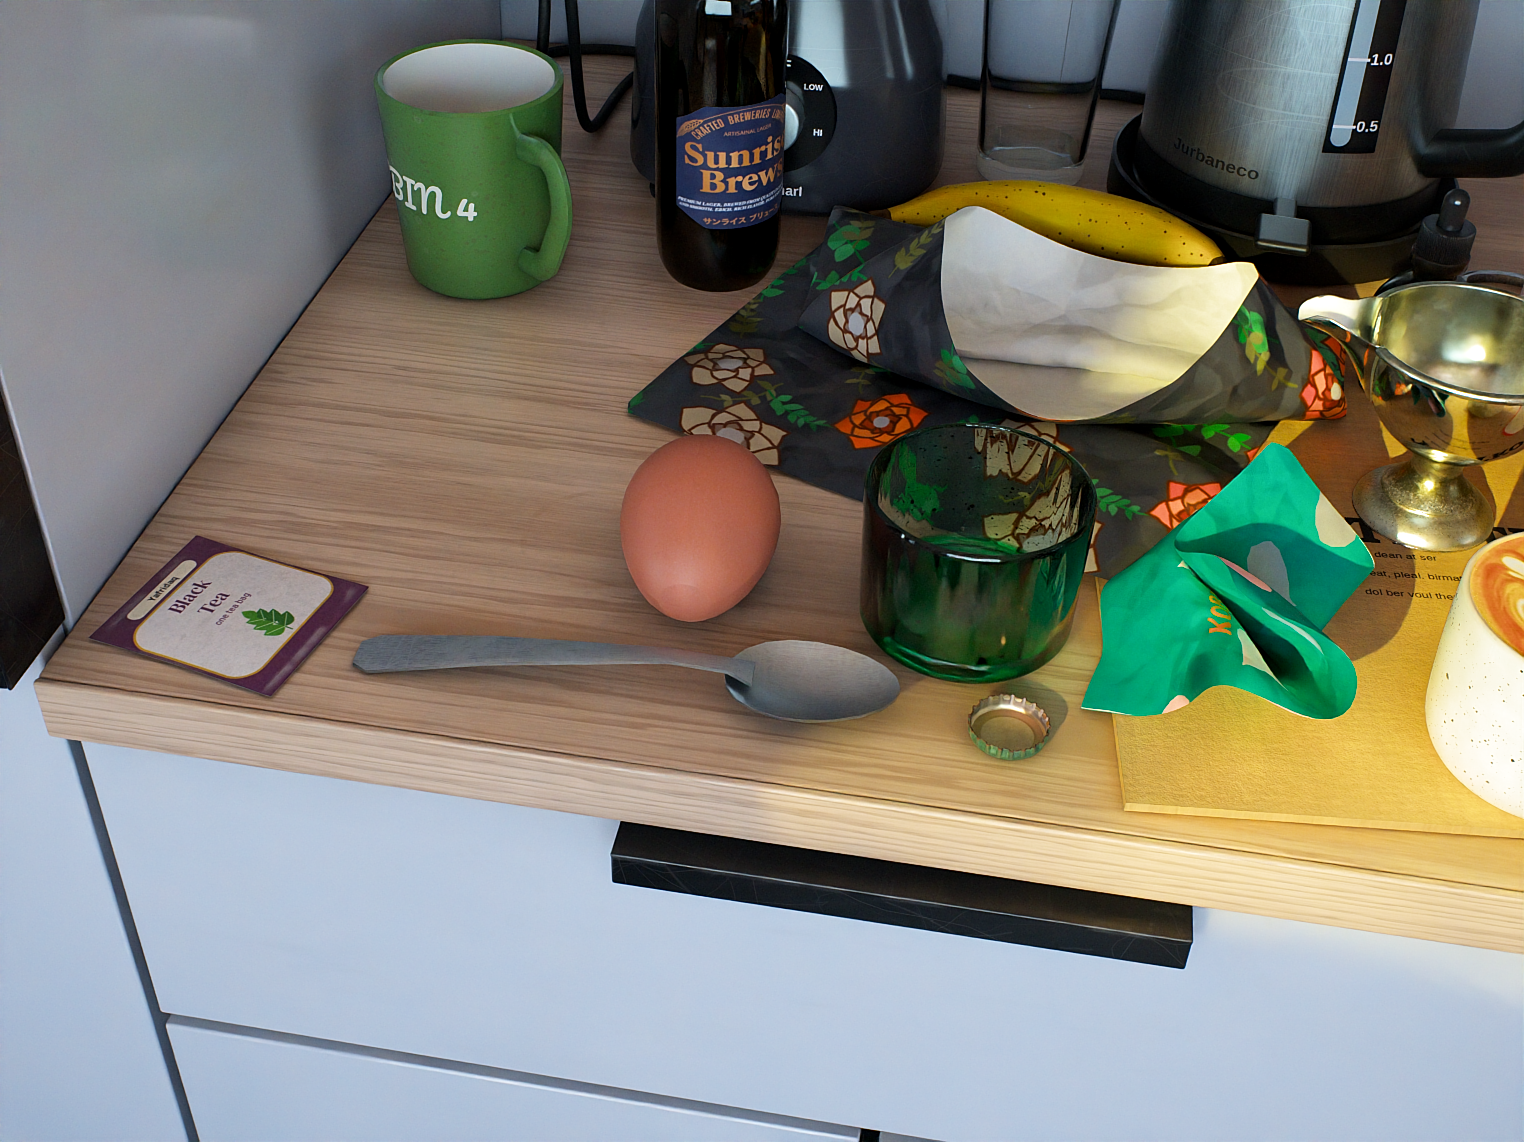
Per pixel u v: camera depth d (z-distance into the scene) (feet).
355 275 2.787
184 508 2.308
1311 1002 2.080
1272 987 2.075
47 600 2.069
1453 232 2.437
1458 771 1.929
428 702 2.038
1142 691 2.037
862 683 2.058
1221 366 2.334
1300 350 2.418
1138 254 2.786
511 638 2.077
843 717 1.995
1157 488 2.317
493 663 2.047
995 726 2.034
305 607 2.148
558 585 2.209
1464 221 2.463
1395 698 2.073
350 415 2.485
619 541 2.282
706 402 2.511
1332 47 2.655
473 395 2.534
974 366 2.617
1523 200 3.113
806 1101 2.370
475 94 2.767
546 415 2.500
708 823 1.996
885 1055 2.279
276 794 2.162
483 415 2.496
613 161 3.123
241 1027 2.516
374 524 2.294
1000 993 2.164
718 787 1.957
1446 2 2.647
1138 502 2.301
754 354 2.617
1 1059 2.646
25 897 2.382
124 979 2.462
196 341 2.364
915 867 2.016
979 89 3.396
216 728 2.037
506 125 2.543
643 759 1.978
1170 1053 2.181
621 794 1.991
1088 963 2.103
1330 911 1.916
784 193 2.916
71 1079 2.648
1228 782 1.958
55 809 2.253
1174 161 2.893
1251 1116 2.230
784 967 2.203
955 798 1.946
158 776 2.179
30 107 1.897
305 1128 2.622
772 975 2.217
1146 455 2.356
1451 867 1.889
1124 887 1.947
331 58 2.693
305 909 2.295
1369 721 2.041
